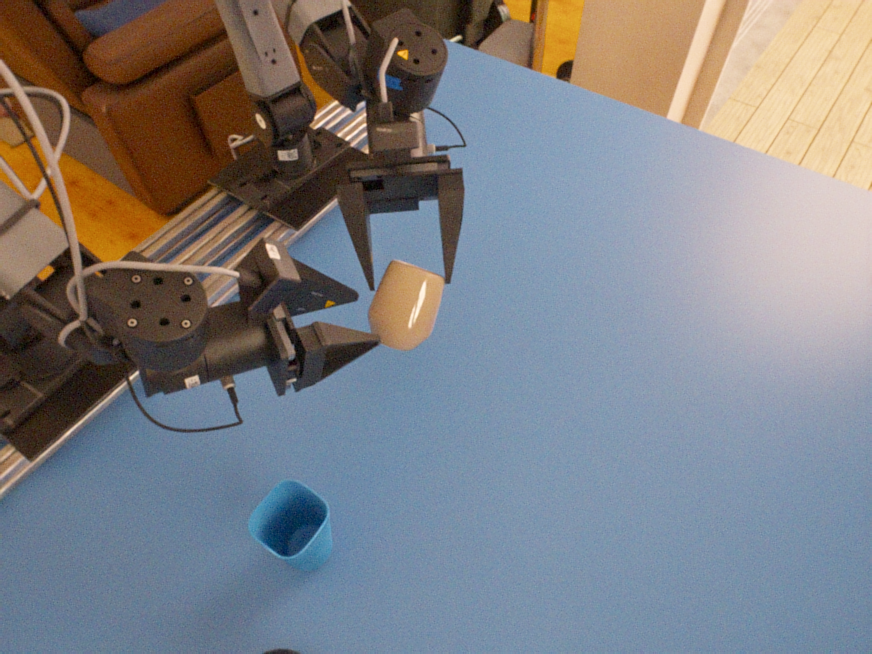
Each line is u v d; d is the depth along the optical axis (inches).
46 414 27.13
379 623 23.12
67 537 25.28
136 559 24.70
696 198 36.68
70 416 27.05
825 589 23.52
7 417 26.64
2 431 26.46
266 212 34.61
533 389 29.05
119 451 27.55
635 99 65.51
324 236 35.37
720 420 27.89
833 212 35.75
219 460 27.20
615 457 26.92
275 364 20.07
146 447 27.64
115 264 16.07
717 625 22.85
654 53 60.81
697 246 34.34
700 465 26.62
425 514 25.57
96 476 26.85
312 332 19.84
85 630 23.16
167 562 24.60
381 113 20.86
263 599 23.70
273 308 18.59
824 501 25.57
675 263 33.62
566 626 22.93
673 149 39.45
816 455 26.79
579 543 24.74
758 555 24.32
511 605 23.41
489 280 33.14
